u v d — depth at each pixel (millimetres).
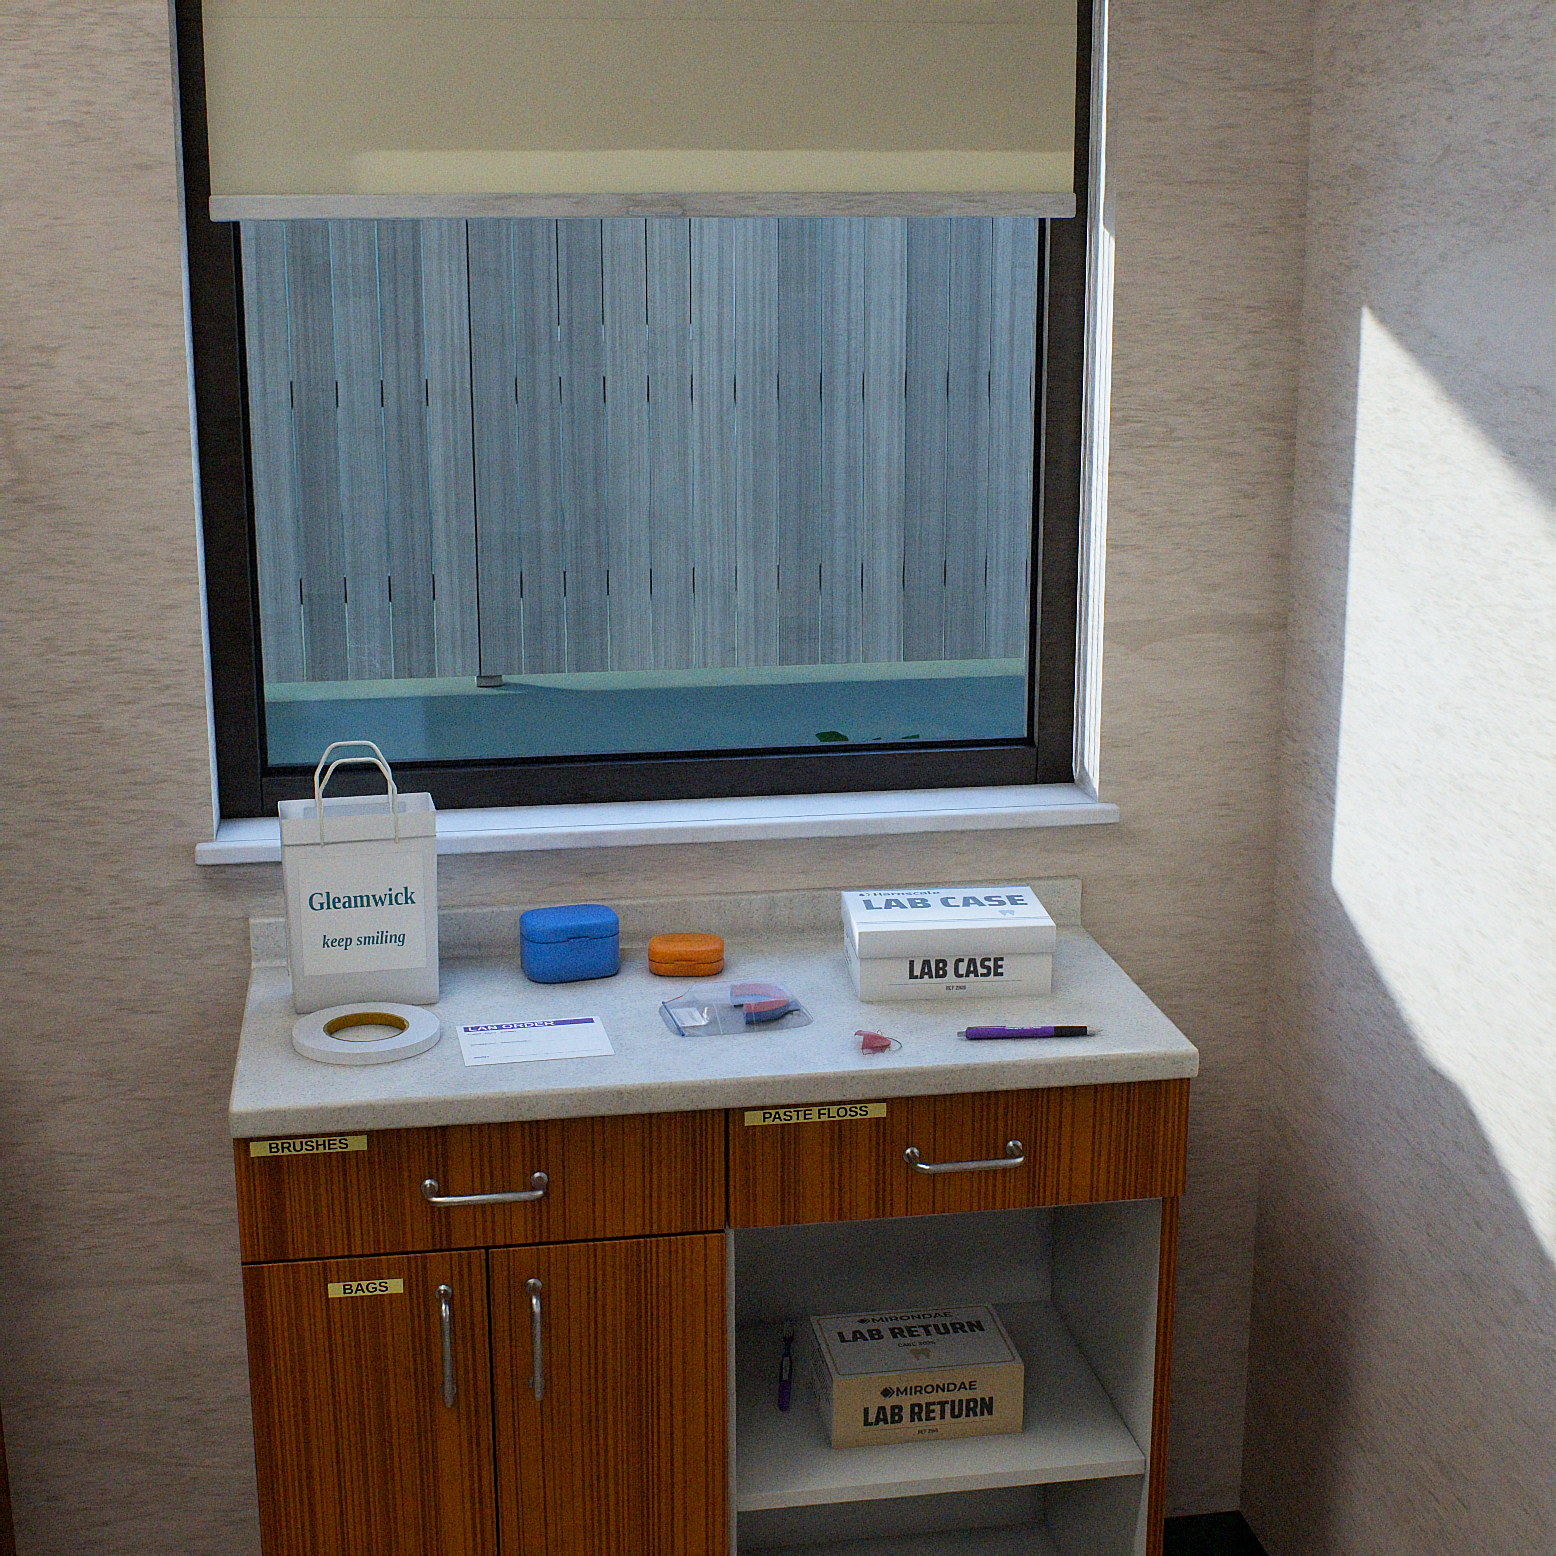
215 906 2474
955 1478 2366
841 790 2653
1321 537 2491
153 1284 2563
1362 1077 2440
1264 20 2435
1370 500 2361
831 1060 2213
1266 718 2621
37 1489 2598
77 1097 2499
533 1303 2171
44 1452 2588
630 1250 2212
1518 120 2013
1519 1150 2094
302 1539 2227
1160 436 2524
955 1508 2790
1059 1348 2626
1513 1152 2106
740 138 2437
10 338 2305
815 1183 2227
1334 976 2505
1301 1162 2620
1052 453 2601
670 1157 2196
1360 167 2347
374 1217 2162
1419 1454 2330
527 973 2431
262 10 2331
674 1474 2276
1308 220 2487
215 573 2481
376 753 2361
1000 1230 2711
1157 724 2601
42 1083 2489
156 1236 2550
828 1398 2428
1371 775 2388
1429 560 2231
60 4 2239
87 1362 2572
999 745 2689
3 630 2371
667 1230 2213
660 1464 2271
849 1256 2687
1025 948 2374
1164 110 2440
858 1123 2220
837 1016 2329
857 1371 2412
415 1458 2227
